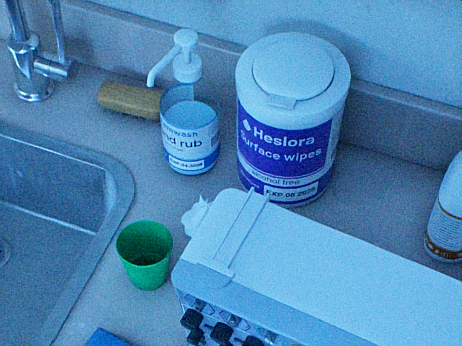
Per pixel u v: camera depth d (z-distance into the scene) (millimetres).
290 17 1082
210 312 890
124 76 1259
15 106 1235
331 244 869
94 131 1213
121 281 1100
